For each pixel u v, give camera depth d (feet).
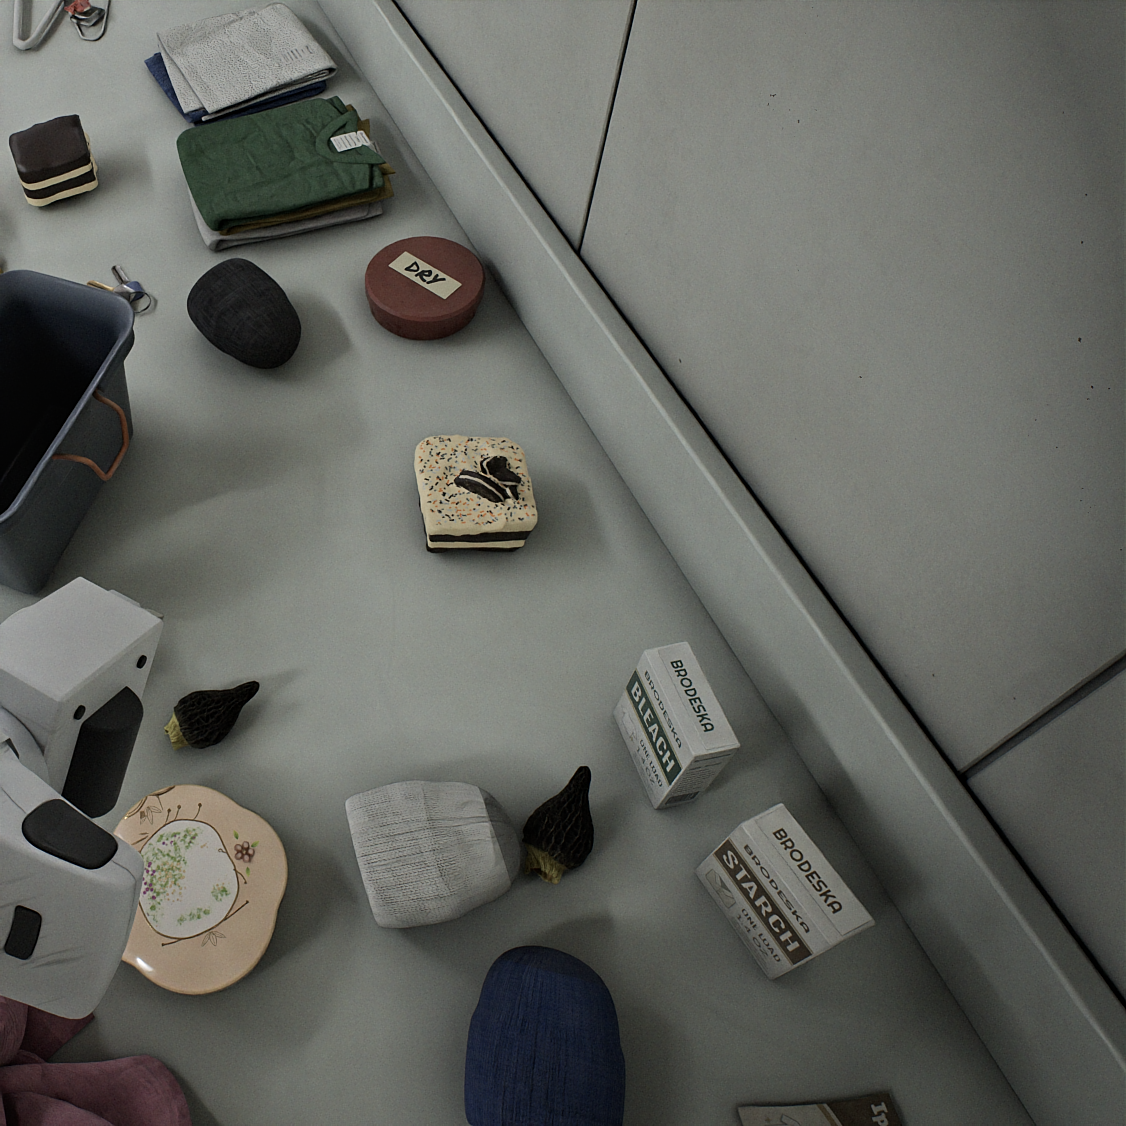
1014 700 1.565
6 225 3.388
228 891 1.948
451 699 2.242
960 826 1.670
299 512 2.577
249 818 2.039
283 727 2.258
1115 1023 1.492
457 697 2.243
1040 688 1.510
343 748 2.212
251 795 2.180
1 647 1.378
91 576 2.552
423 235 3.090
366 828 1.936
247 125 3.299
